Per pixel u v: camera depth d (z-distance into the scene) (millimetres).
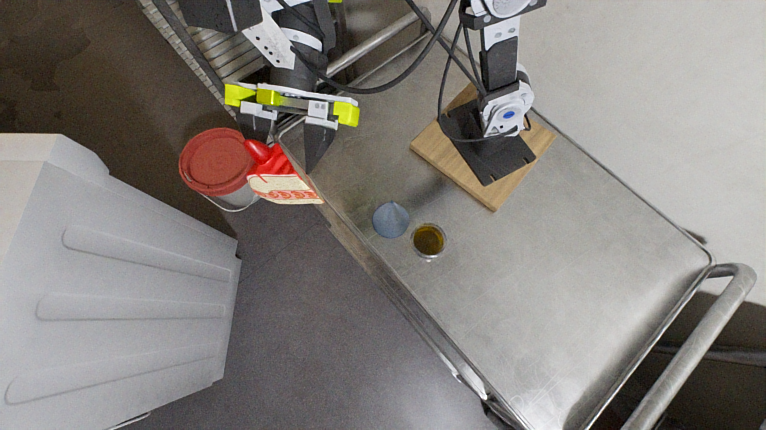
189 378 1035
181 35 723
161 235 900
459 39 734
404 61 687
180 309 991
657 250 554
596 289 529
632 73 499
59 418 621
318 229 1461
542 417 466
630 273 539
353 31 1088
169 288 935
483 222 566
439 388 1250
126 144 1595
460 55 695
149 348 858
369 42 627
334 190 583
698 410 958
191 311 1047
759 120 417
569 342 501
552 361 492
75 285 651
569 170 604
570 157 613
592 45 518
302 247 1431
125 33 1840
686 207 573
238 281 1377
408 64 684
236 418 1205
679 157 526
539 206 578
